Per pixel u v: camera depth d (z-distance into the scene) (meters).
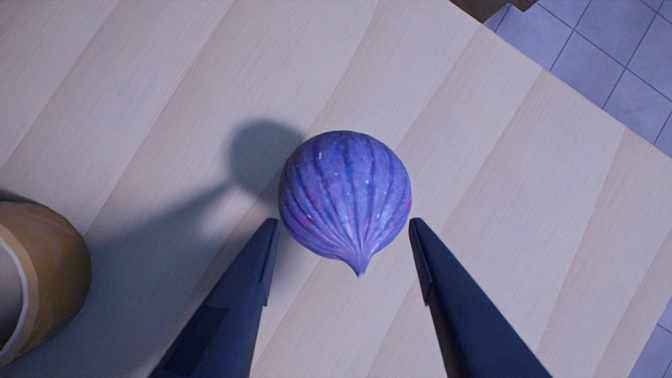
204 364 0.098
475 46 0.259
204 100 0.237
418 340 0.255
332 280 0.247
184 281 0.236
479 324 0.109
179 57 0.235
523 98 0.263
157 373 0.096
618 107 1.106
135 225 0.232
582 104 0.269
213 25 0.237
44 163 0.225
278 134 0.242
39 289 0.181
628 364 0.275
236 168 0.239
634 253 0.275
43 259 0.189
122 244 0.231
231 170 0.239
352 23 0.248
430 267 0.133
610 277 0.272
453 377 0.103
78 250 0.219
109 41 0.230
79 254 0.219
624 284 0.274
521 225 0.264
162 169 0.234
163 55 0.233
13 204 0.208
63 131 0.227
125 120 0.231
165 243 0.234
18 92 0.223
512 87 0.262
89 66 0.228
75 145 0.227
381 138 0.251
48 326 0.195
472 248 0.259
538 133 0.265
